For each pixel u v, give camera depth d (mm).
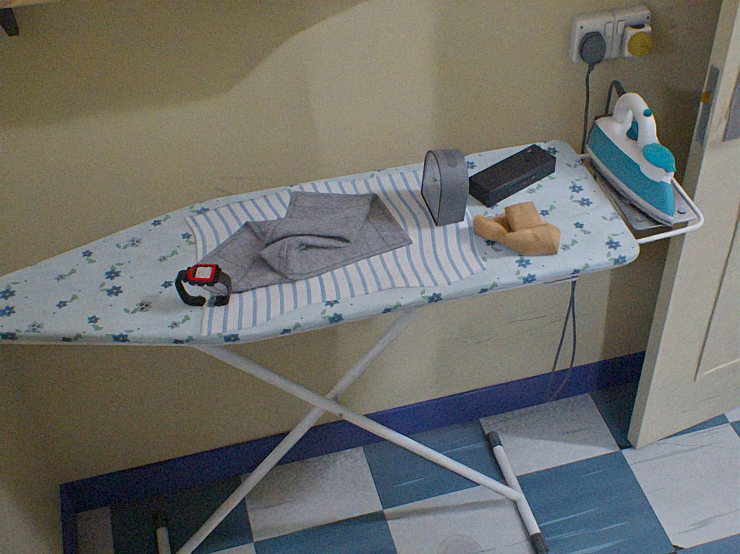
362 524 2334
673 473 2453
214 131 1789
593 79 1966
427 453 2134
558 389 2490
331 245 1674
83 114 1691
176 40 1653
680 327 2225
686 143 2157
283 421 2365
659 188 1744
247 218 1739
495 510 2368
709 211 1999
